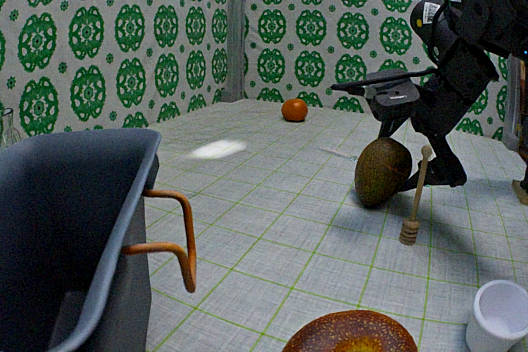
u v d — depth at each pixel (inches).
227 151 24.50
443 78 12.34
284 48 38.58
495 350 6.66
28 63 17.62
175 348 8.84
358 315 8.67
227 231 14.89
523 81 250.09
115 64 25.35
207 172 20.91
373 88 12.29
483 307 8.66
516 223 14.77
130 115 28.28
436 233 14.58
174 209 16.56
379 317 8.51
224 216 16.08
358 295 11.10
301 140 27.23
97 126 25.12
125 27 25.19
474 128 31.91
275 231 14.96
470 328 7.88
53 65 19.79
